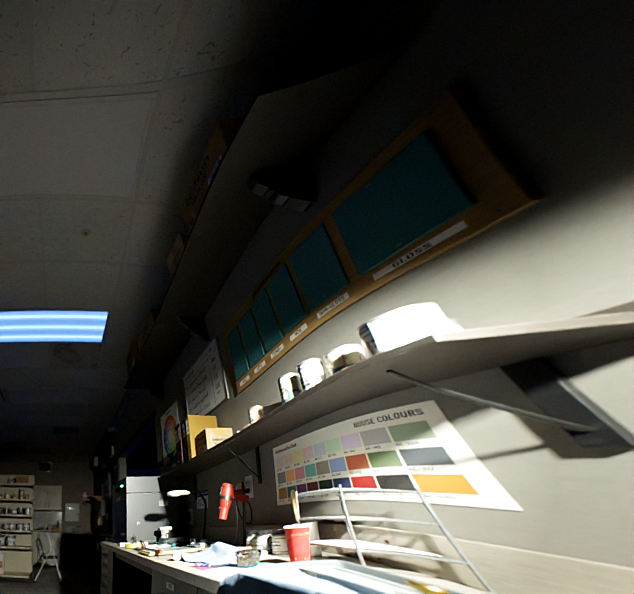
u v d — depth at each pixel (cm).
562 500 53.7
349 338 78.6
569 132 57.1
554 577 53.8
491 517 58.2
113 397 488.3
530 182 58.5
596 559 52.5
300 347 99.7
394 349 52.0
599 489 51.8
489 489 58.0
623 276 51.6
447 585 58.0
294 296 97.8
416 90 73.6
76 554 779.4
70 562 774.8
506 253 58.6
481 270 60.2
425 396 64.1
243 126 83.1
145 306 273.7
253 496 137.2
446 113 67.8
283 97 79.0
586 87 57.2
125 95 110.2
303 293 93.0
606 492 51.5
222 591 61.2
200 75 106.3
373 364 55.0
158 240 195.6
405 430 66.6
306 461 97.8
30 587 493.5
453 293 62.3
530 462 55.3
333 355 69.2
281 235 102.8
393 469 68.6
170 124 118.8
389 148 74.1
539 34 62.2
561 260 54.9
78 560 804.8
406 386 64.9
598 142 55.1
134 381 299.4
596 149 55.1
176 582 98.2
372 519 61.1
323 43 93.9
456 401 60.8
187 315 194.1
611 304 51.8
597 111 55.9
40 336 333.1
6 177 153.6
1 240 207.0
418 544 64.4
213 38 100.5
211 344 185.3
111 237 199.4
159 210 169.0
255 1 96.9
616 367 51.1
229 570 77.0
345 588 44.9
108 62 102.9
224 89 109.8
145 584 215.6
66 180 155.1
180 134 122.1
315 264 87.1
